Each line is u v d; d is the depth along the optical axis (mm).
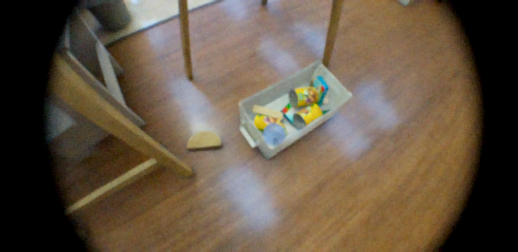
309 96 800
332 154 817
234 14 1125
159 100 857
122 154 745
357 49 1088
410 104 961
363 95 957
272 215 703
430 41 1207
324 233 688
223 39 1035
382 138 867
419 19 1305
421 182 793
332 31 777
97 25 1030
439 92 1019
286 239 672
